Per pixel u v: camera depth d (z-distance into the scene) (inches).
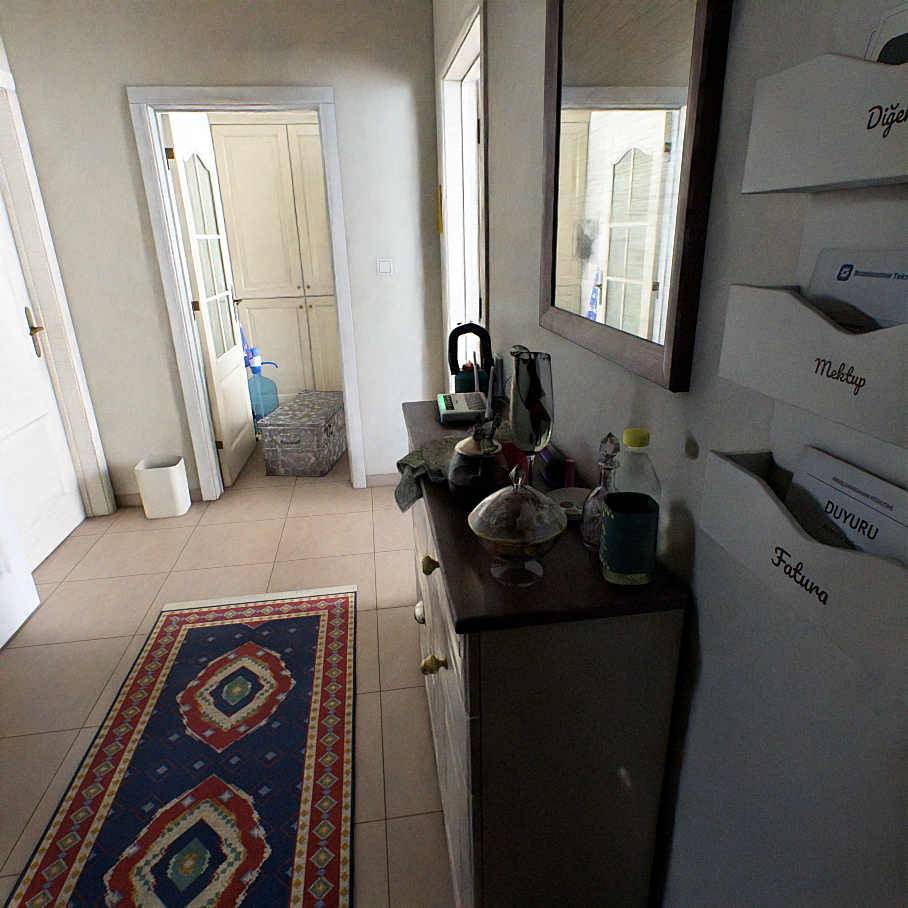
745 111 24.78
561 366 51.12
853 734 21.44
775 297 19.42
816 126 17.17
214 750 68.26
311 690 76.87
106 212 113.30
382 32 109.86
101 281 117.15
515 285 64.65
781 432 23.46
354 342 128.04
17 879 55.30
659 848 38.60
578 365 46.93
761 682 26.58
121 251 115.88
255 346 189.83
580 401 47.08
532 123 54.20
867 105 15.42
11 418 104.11
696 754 32.88
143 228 115.09
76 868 55.79
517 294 64.09
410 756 67.10
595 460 44.80
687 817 34.47
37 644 87.82
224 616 92.53
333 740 69.14
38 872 55.54
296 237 180.60
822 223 20.59
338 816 60.05
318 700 75.18
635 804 36.70
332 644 85.44
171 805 61.75
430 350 130.94
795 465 22.81
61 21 102.72
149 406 126.47
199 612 93.71
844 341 16.74
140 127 109.04
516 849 36.55
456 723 37.82
